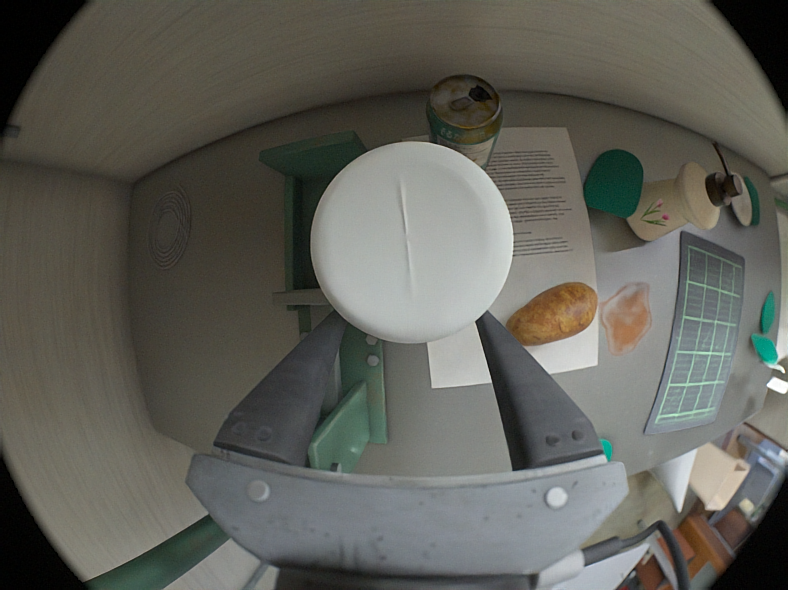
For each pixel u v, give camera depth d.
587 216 0.282
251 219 0.351
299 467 0.069
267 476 0.058
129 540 0.237
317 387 0.098
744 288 0.226
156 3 0.072
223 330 0.371
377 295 0.120
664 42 0.106
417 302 0.117
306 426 0.084
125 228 0.411
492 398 0.316
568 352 0.297
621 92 0.229
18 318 0.140
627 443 0.286
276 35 0.178
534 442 0.070
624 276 0.279
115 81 0.133
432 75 0.274
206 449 0.405
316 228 0.121
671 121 0.240
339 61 0.239
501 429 0.317
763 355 0.167
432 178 0.112
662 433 0.274
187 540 0.077
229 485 0.053
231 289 0.364
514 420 0.081
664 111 0.225
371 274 0.120
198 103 0.252
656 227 0.223
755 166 0.184
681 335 0.262
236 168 0.352
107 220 0.358
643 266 0.273
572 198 0.284
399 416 0.336
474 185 0.109
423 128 0.307
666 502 0.936
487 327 0.126
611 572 0.803
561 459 0.064
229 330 0.369
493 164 0.297
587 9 0.119
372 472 0.349
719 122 0.167
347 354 0.332
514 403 0.086
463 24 0.182
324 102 0.322
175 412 0.412
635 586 0.830
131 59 0.119
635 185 0.231
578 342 0.294
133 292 0.413
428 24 0.186
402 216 0.118
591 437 0.067
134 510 0.300
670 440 0.270
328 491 0.056
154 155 0.339
